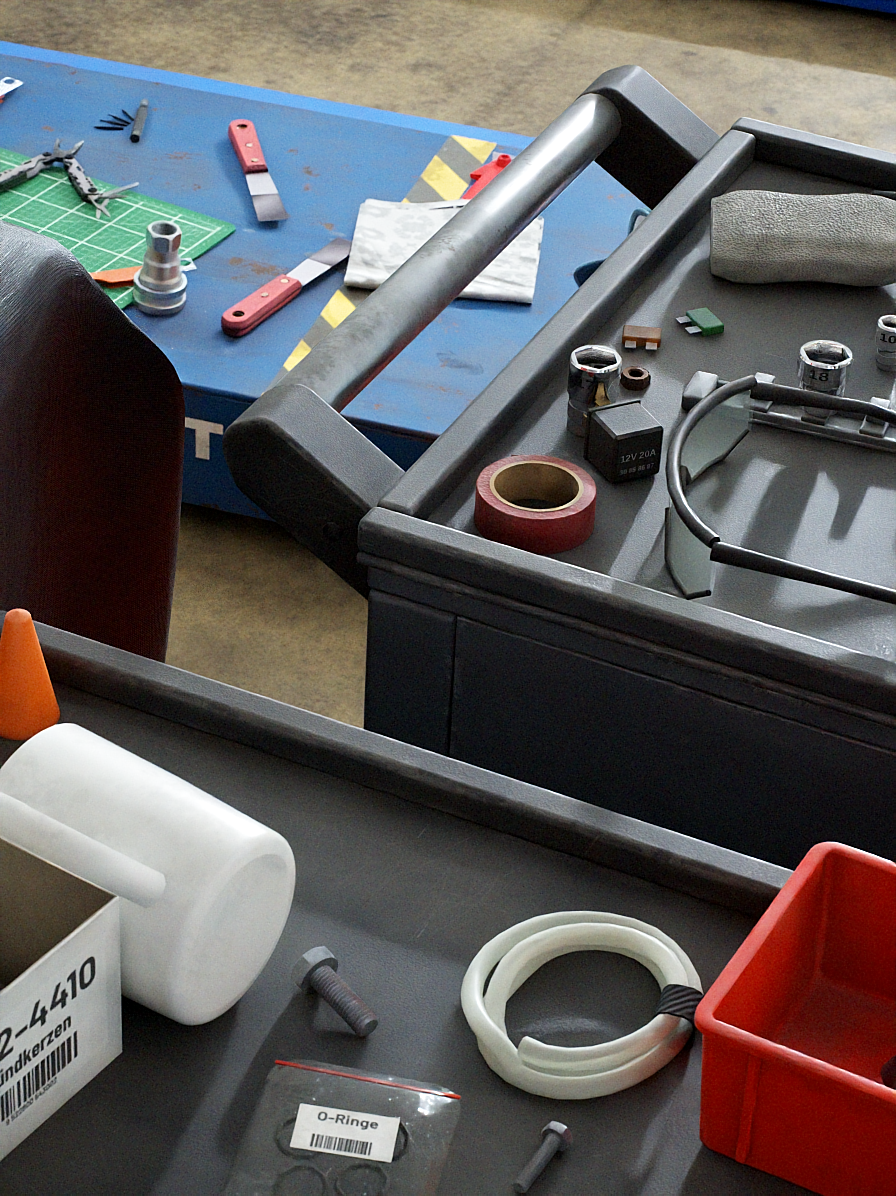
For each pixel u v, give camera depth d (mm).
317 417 1371
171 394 1555
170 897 1065
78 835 1048
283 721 1233
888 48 4110
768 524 1379
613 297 1517
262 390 2983
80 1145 1057
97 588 1617
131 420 1565
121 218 3252
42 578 1582
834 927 1126
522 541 1346
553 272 3204
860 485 1409
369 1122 1055
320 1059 1098
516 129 3860
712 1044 1037
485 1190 1048
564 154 1601
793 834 1322
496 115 3890
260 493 1377
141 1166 1051
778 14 4186
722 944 1159
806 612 1323
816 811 1310
